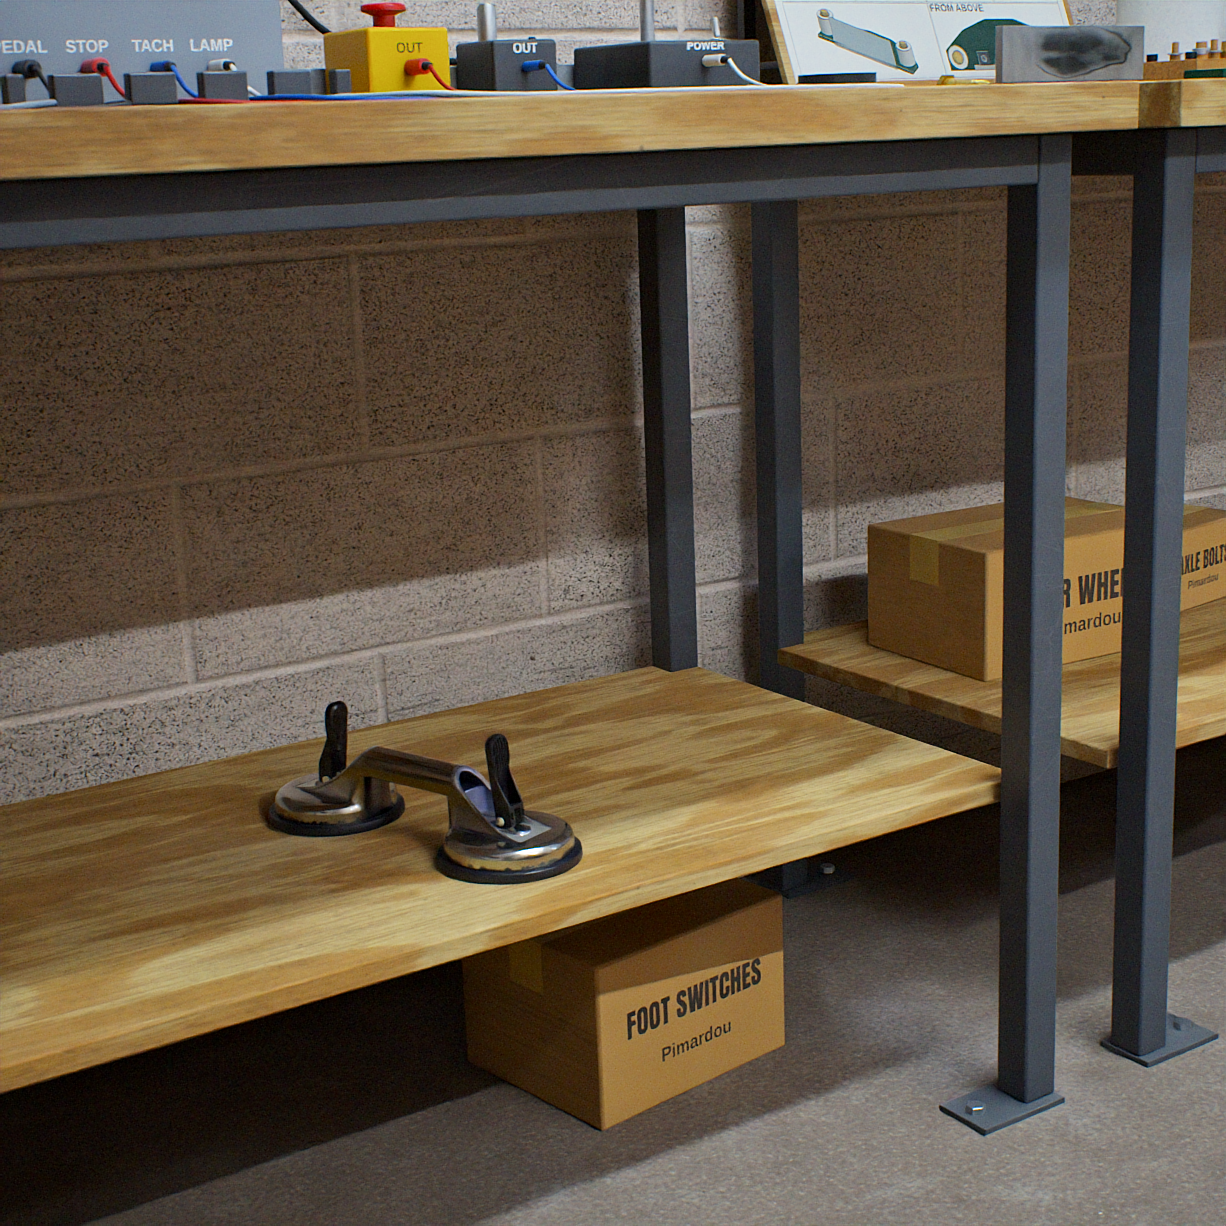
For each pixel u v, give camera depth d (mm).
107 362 1822
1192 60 1957
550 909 1512
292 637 1979
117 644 1878
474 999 1896
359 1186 1704
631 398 2156
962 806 1743
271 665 1972
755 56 1873
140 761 1913
